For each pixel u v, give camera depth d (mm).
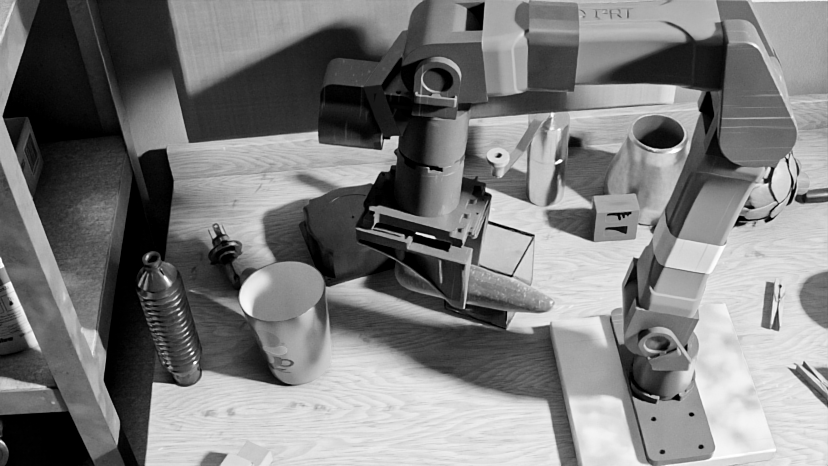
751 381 1109
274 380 1167
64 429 1320
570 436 1097
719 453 1049
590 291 1235
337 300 1245
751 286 1227
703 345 1148
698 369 1125
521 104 980
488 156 1188
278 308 1171
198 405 1147
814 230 1285
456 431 1110
